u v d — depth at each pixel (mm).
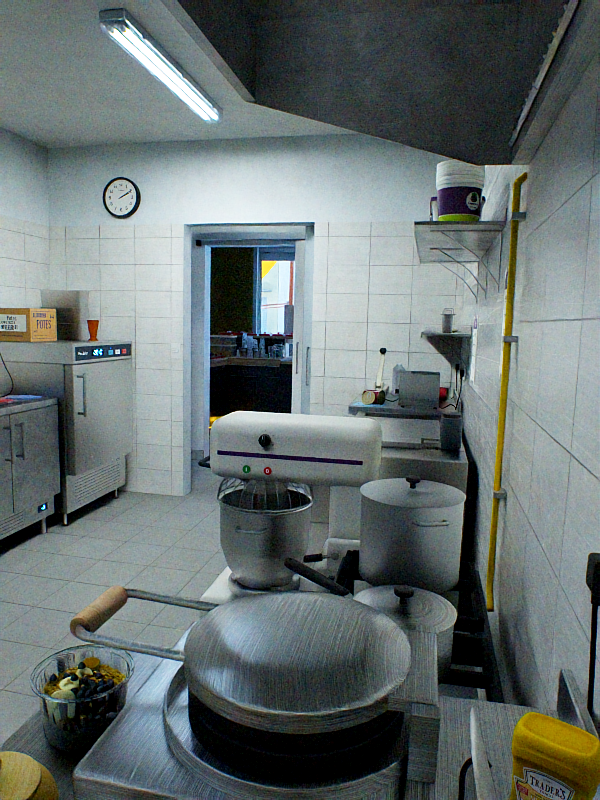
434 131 1440
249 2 1406
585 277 837
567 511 870
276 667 518
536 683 1005
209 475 5307
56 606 2807
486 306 2311
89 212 4530
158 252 4449
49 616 2709
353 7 1418
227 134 4132
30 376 3776
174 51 2845
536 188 1279
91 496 4116
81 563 3316
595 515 729
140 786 484
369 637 572
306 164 4138
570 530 846
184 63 2981
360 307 4179
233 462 1892
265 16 1472
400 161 4001
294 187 4175
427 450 2406
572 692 681
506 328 1467
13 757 527
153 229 4436
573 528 830
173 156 4335
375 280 4134
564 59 844
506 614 1384
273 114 3707
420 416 3357
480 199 1890
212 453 1912
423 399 3467
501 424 1496
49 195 4585
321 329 4257
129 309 4555
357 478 1813
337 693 495
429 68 1425
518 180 1419
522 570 1212
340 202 4120
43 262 4580
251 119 3810
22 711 2035
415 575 1266
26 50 2842
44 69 3067
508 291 1457
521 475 1295
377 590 1062
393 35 1433
